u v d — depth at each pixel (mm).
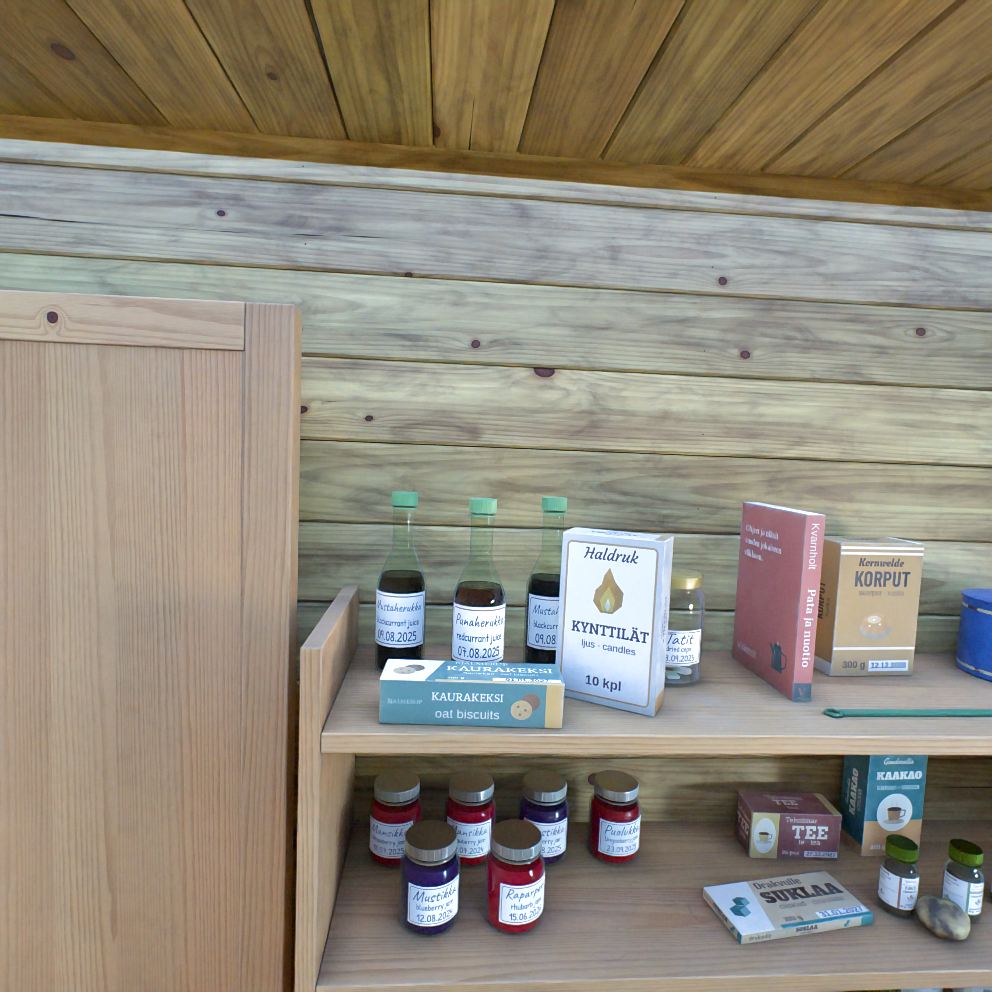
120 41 707
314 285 935
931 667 978
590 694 787
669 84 747
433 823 826
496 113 828
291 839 865
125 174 903
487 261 950
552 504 868
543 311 962
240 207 918
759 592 912
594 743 702
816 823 952
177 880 836
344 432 955
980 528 1044
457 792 909
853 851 982
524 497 983
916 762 968
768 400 1000
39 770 817
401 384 956
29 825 822
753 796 993
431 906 771
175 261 921
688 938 793
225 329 779
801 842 954
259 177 919
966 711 797
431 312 950
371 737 682
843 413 1011
